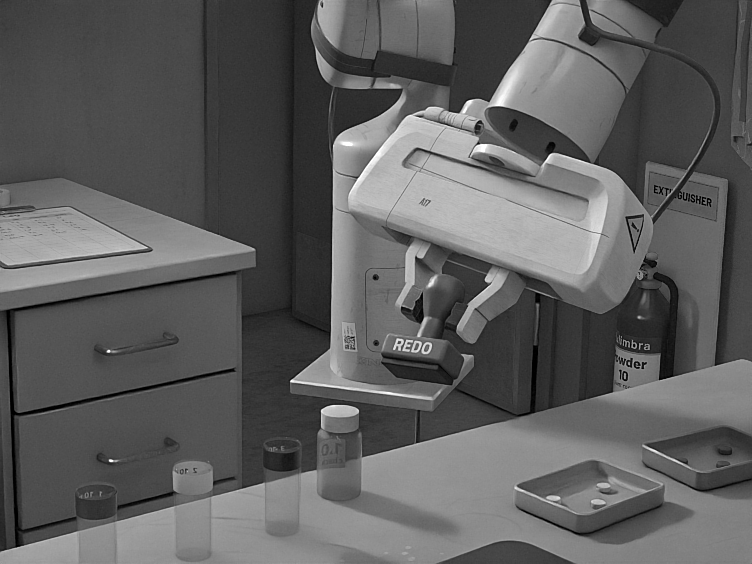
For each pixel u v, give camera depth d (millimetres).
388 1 1360
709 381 1500
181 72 3083
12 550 1134
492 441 1348
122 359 2436
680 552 1153
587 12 1047
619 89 1069
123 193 3065
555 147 1115
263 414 3998
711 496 1248
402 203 1087
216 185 3171
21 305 2309
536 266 1014
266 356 4417
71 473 2426
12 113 2899
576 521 1175
